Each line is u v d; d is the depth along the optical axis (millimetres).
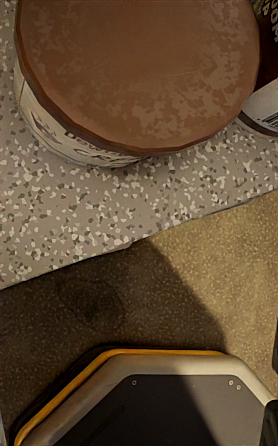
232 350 1333
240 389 1052
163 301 1301
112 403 990
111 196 344
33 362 1216
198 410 1028
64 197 337
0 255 324
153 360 1021
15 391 1201
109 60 263
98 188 342
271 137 370
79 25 261
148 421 1003
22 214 330
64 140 297
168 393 1017
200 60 275
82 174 340
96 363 1073
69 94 257
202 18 277
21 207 330
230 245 1354
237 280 1351
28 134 334
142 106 265
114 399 991
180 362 1032
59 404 1049
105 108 260
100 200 342
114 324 1269
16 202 329
